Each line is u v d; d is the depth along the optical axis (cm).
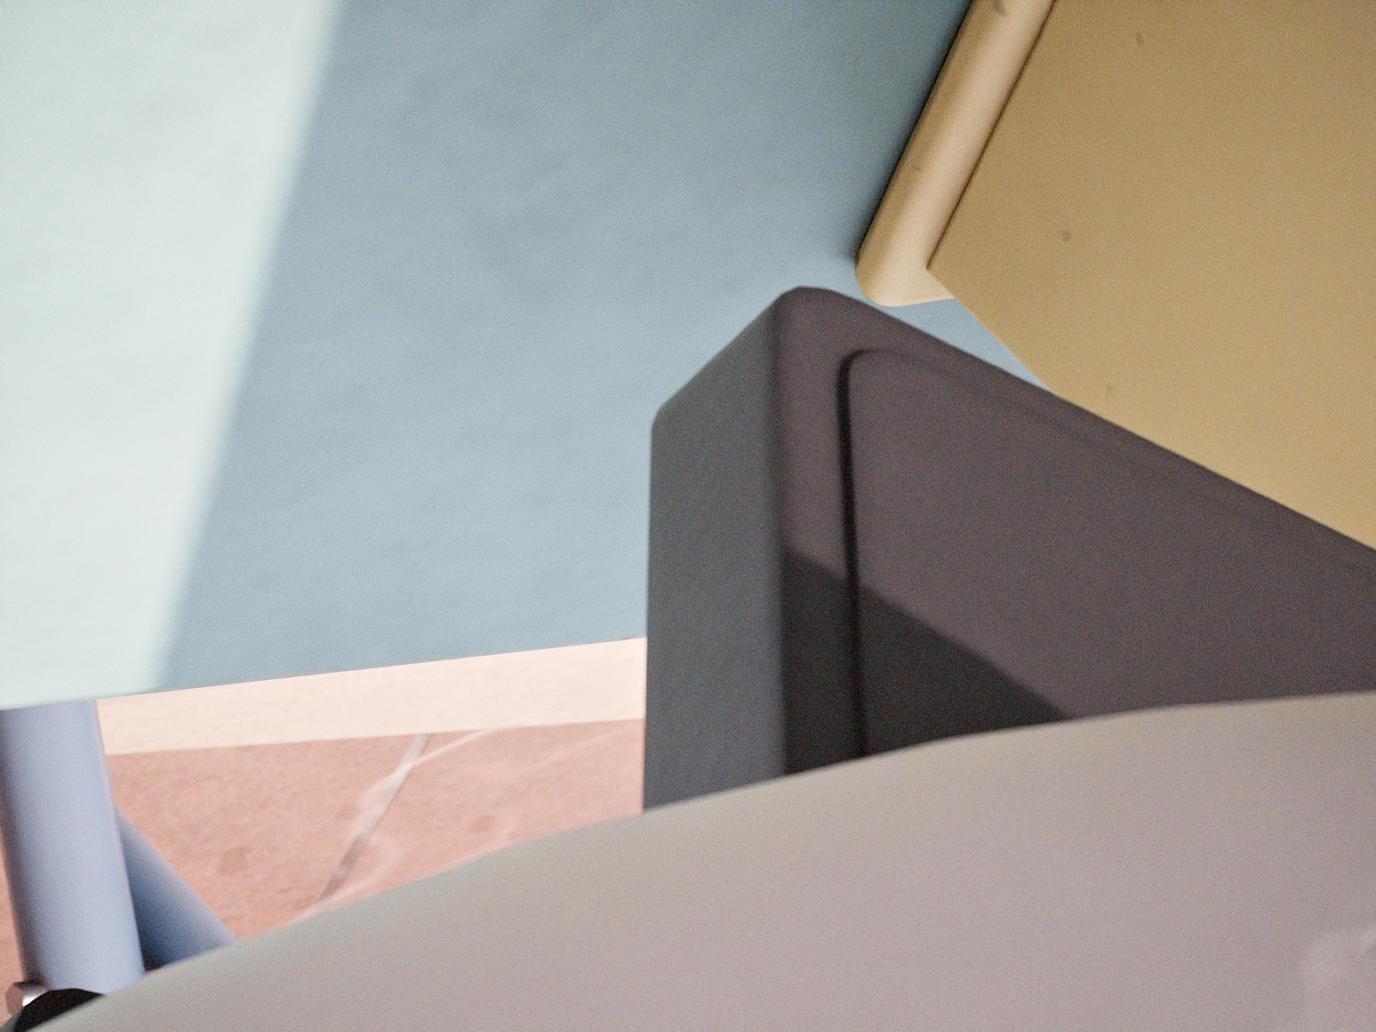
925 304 25.4
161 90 20.5
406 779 181.1
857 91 23.0
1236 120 20.8
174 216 21.5
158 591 24.7
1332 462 20.7
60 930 67.1
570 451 25.2
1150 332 22.0
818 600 6.6
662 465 7.3
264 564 25.0
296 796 178.2
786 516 6.7
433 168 22.0
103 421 22.9
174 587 24.8
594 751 186.2
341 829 182.7
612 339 24.3
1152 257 21.8
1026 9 22.2
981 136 23.1
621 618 27.4
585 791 189.5
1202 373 21.6
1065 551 7.1
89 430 22.9
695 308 24.4
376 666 26.8
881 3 22.4
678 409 7.4
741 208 23.6
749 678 6.4
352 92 21.2
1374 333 20.1
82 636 24.8
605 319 24.1
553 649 84.9
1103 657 6.9
